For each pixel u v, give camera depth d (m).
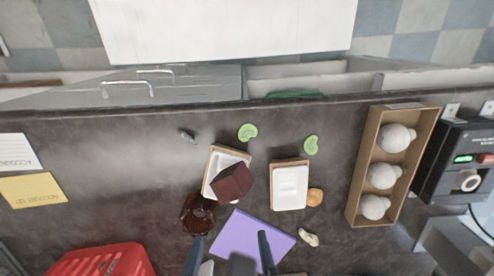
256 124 0.413
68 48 1.072
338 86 0.781
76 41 1.061
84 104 0.430
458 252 0.519
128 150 0.416
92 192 0.453
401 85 0.445
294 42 0.327
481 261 0.472
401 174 0.455
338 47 0.336
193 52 0.321
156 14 0.296
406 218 0.573
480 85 0.429
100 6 0.288
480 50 1.252
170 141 0.414
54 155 0.408
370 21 1.129
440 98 0.421
